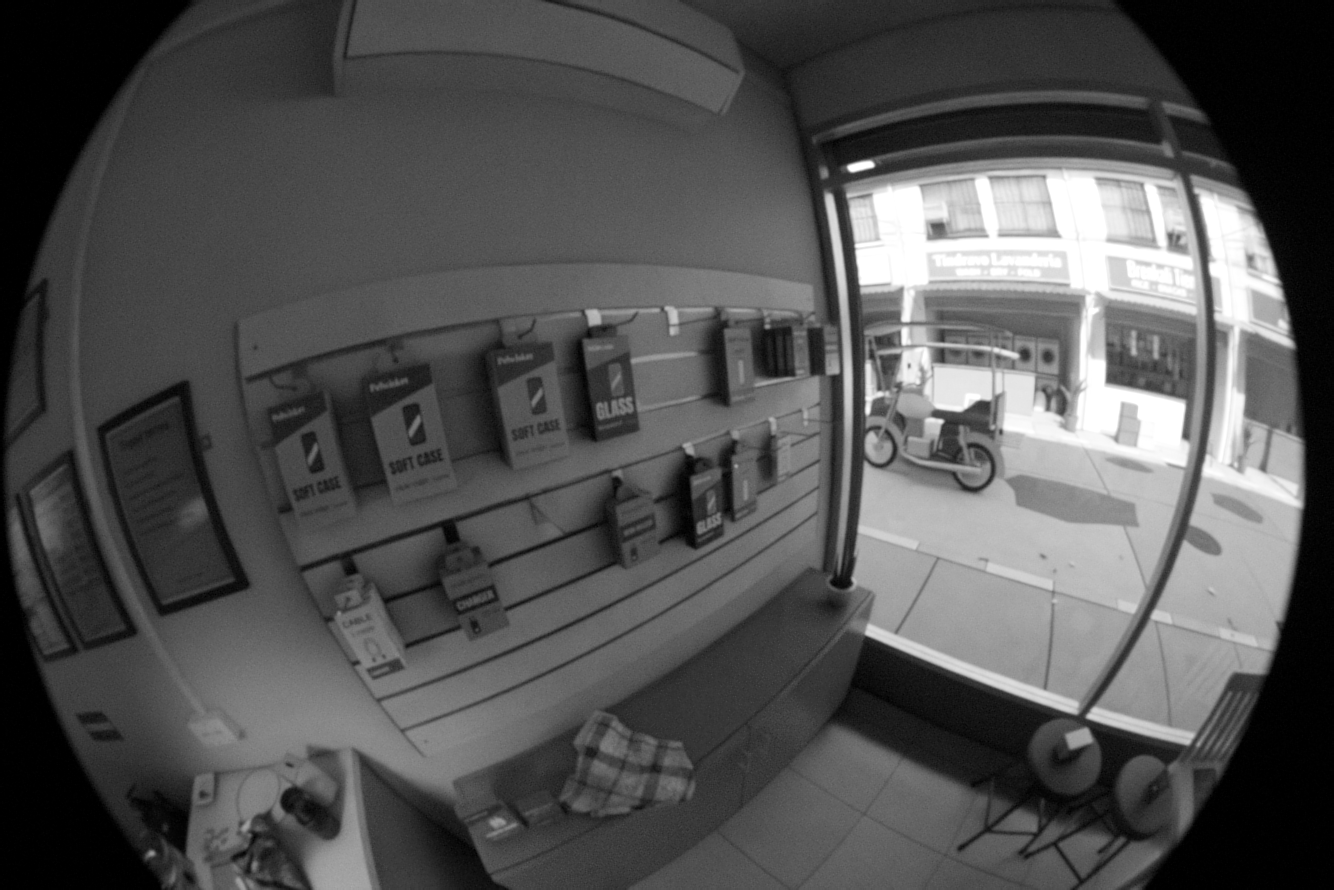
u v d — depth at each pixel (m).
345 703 0.442
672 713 0.804
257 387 0.317
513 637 0.636
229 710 0.264
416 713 0.519
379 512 0.466
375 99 0.300
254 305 0.296
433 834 0.486
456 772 0.593
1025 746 0.647
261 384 0.321
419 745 0.521
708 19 0.424
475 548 0.551
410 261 0.442
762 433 0.978
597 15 0.313
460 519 0.558
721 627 1.062
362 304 0.400
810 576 1.281
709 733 0.729
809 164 0.985
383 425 0.398
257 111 0.159
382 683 0.478
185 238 0.165
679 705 0.827
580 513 0.687
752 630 1.066
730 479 0.898
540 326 0.579
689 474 0.787
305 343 0.356
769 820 0.881
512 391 0.503
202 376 0.255
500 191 0.496
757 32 0.646
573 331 0.616
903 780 0.860
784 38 0.658
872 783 0.903
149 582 0.174
